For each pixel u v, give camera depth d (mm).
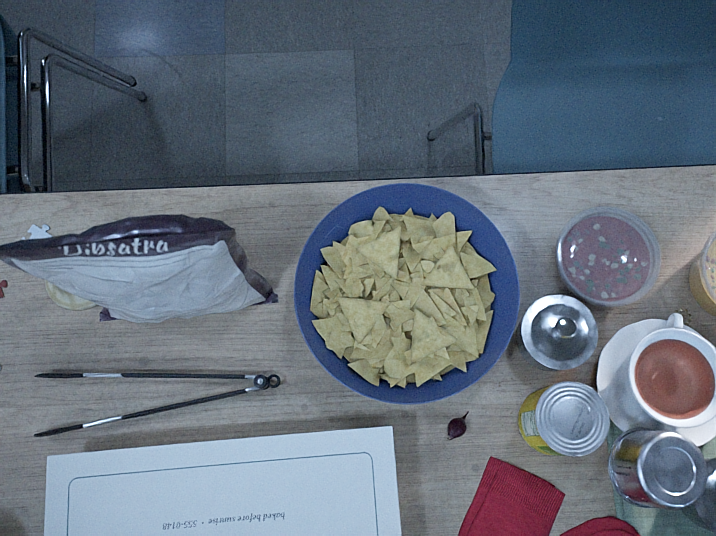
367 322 864
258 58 1822
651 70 1297
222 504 808
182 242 661
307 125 1782
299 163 1760
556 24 1220
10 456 891
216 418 900
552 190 965
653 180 968
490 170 1755
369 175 1753
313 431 896
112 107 1792
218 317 928
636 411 887
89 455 820
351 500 808
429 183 968
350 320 864
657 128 1298
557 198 963
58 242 657
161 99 1797
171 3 1855
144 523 804
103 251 666
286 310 930
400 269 884
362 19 1846
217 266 737
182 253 679
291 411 901
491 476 882
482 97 1798
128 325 926
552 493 876
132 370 913
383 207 903
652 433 808
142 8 1852
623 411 883
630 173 970
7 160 1277
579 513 875
